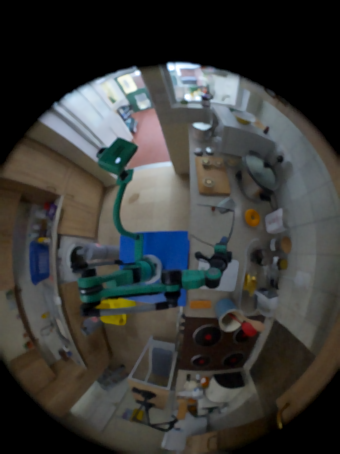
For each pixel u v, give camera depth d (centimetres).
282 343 34.2
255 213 49.8
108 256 138.0
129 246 62.9
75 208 108.6
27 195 38.3
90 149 71.7
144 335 170.7
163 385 179.2
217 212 56.7
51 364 61.2
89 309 18.9
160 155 145.1
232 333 60.1
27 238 64.7
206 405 49.2
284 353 28.9
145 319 167.5
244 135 28.9
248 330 40.8
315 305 20.2
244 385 42.8
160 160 146.0
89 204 132.3
